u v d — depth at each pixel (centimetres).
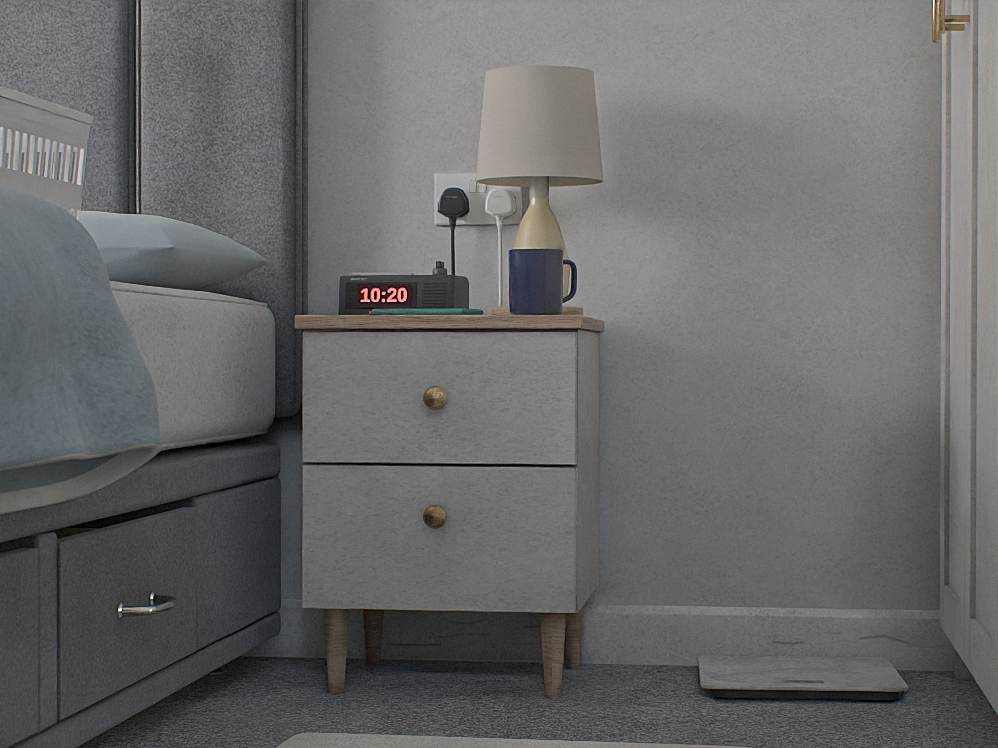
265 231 330.0
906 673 322.6
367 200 337.1
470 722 278.1
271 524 321.8
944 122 311.7
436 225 335.6
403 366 294.6
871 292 326.5
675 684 311.5
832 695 294.9
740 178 329.0
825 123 327.2
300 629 338.0
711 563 330.4
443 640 334.9
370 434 295.4
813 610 327.5
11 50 335.5
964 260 279.0
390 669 326.0
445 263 335.5
